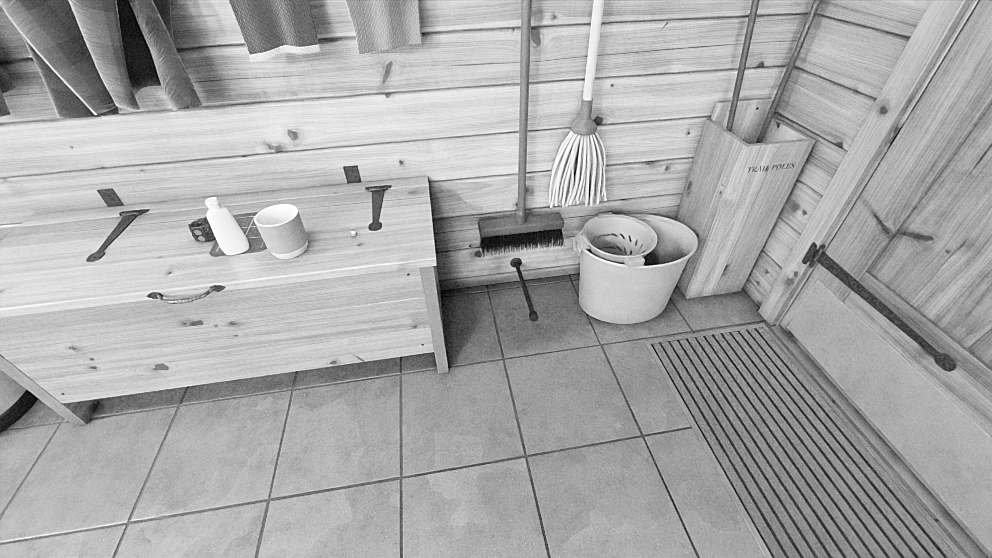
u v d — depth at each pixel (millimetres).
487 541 926
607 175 1338
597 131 1235
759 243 1362
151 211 1111
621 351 1315
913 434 990
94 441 1116
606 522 950
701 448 1075
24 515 977
